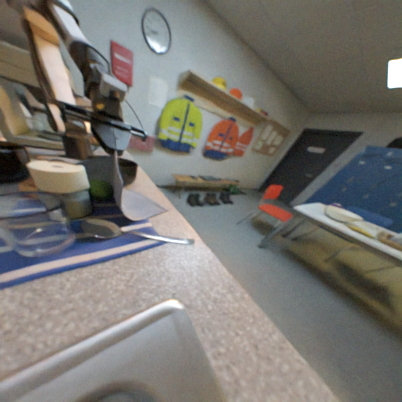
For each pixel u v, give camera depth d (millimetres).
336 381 694
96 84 264
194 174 2670
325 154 2894
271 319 891
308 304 1058
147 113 1625
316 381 120
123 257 184
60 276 145
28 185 239
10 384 83
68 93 380
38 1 251
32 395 83
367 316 1089
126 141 268
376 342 920
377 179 2037
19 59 367
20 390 83
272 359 126
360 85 1763
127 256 187
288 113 2661
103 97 256
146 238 224
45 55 324
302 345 801
